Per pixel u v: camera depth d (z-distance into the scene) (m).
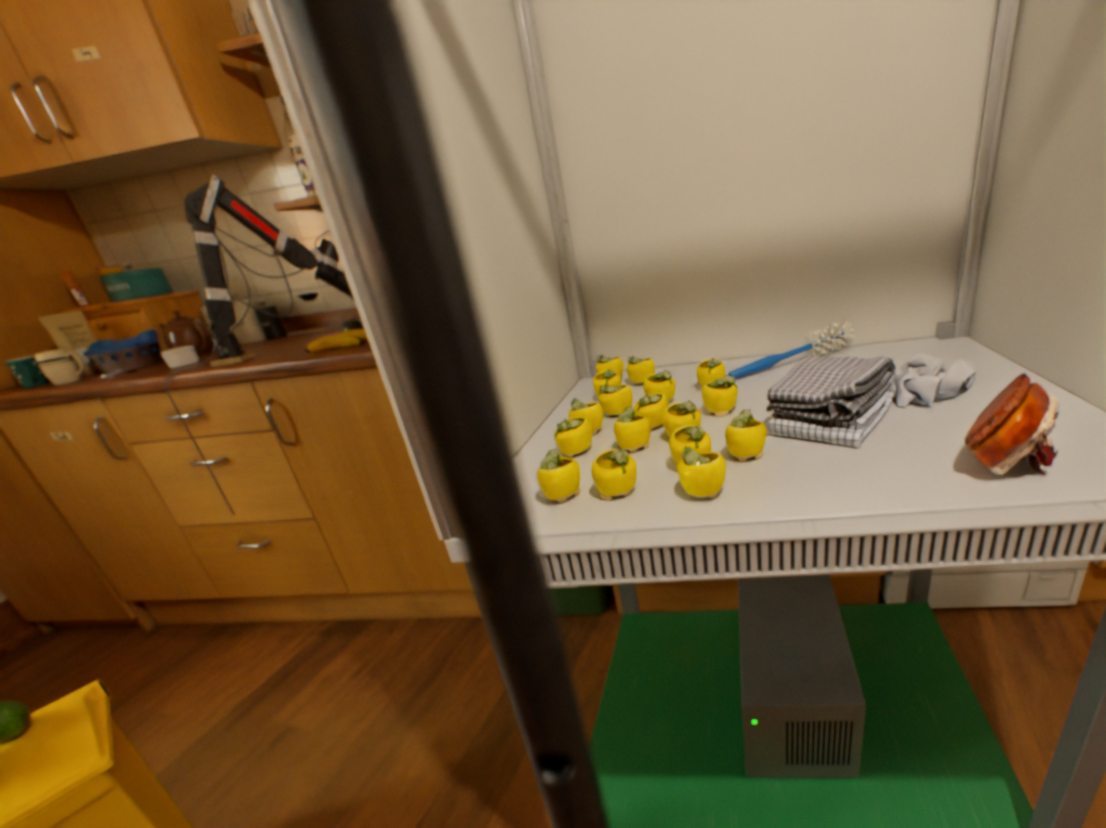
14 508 1.877
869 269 1.045
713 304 1.104
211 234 1.457
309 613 2.019
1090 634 1.488
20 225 1.797
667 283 1.094
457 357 0.155
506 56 0.850
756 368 1.010
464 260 0.153
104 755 0.936
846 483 0.600
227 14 1.592
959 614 1.622
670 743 1.074
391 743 1.478
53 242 1.882
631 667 1.270
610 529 0.580
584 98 0.961
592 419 0.821
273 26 0.399
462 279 0.152
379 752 1.457
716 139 0.970
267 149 1.755
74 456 1.735
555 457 0.653
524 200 0.899
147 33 1.395
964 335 1.057
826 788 0.951
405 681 1.685
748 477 0.645
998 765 0.946
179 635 2.075
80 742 0.956
